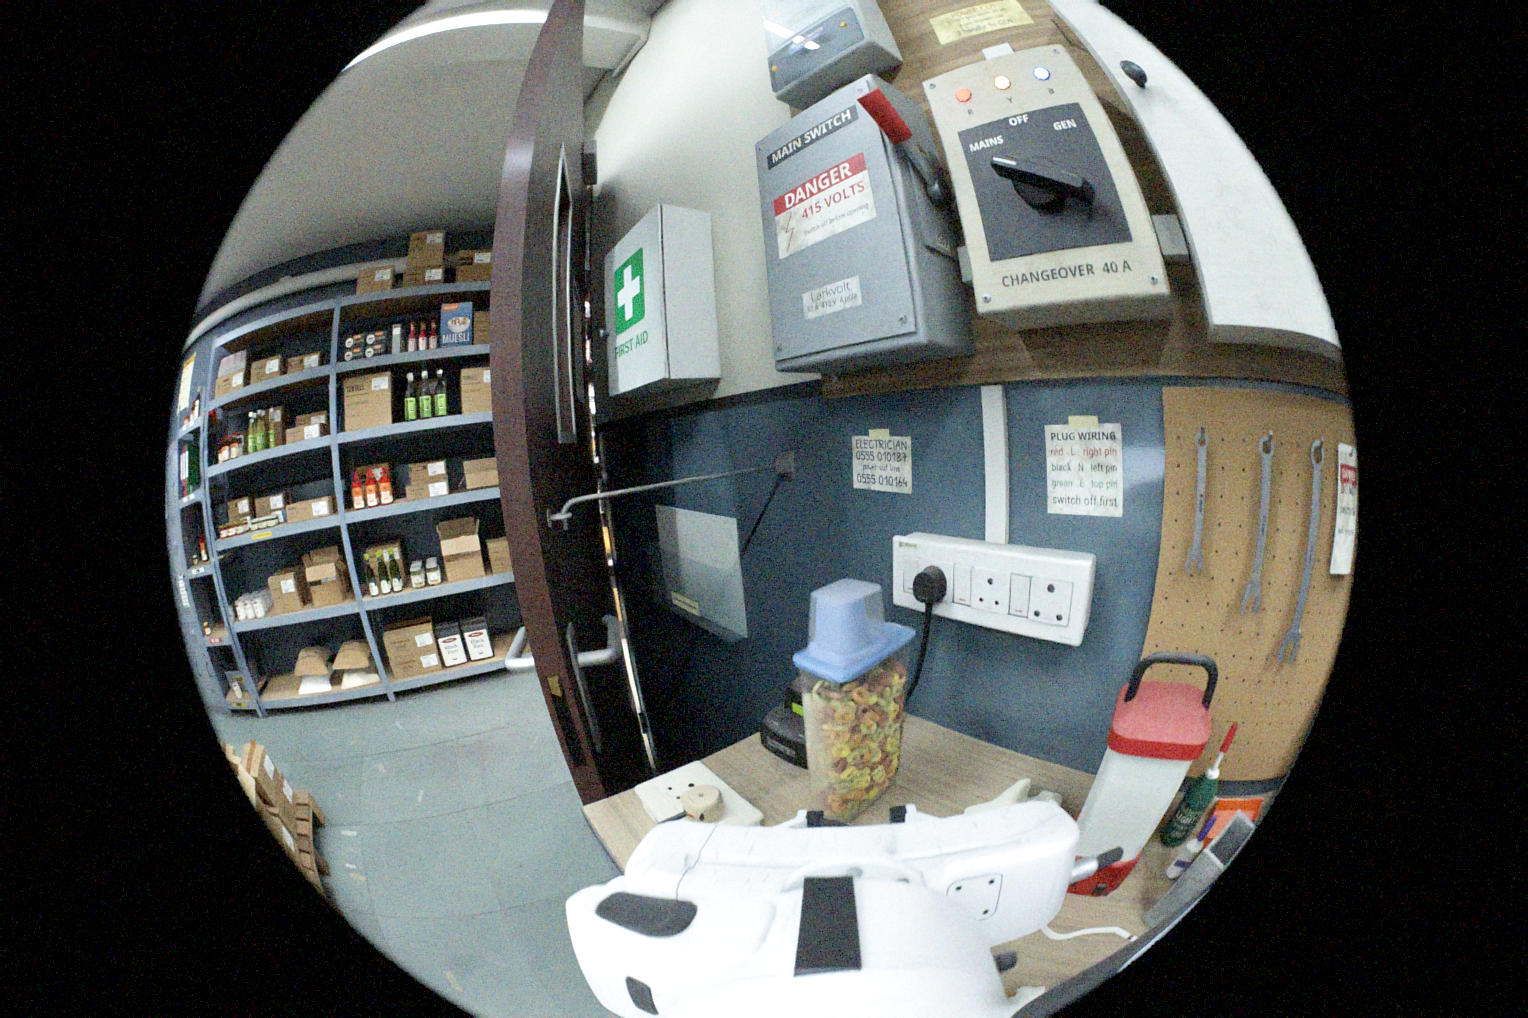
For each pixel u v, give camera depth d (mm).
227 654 1157
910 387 519
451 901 722
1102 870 201
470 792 1311
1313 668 122
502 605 2728
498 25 604
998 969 63
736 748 564
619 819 422
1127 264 231
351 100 569
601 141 1217
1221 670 249
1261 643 209
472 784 1363
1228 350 227
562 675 470
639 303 818
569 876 993
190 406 858
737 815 394
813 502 704
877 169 370
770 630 839
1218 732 237
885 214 378
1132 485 346
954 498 515
